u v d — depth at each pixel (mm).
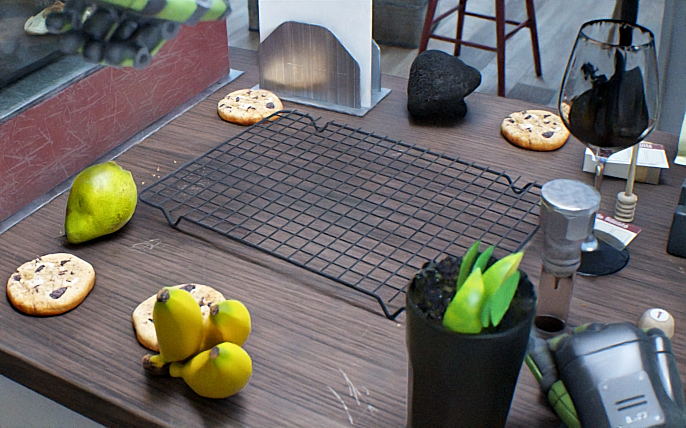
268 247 882
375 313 773
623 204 829
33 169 997
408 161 994
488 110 1081
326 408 681
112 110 1078
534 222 859
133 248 910
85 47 522
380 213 909
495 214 880
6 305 852
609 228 830
